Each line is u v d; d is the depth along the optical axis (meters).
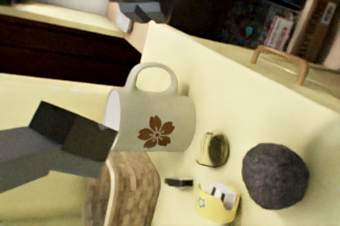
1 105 0.531
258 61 0.549
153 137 0.399
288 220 0.266
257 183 0.230
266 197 0.225
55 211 0.695
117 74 1.305
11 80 0.538
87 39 1.184
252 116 0.319
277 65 0.565
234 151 0.342
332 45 1.059
